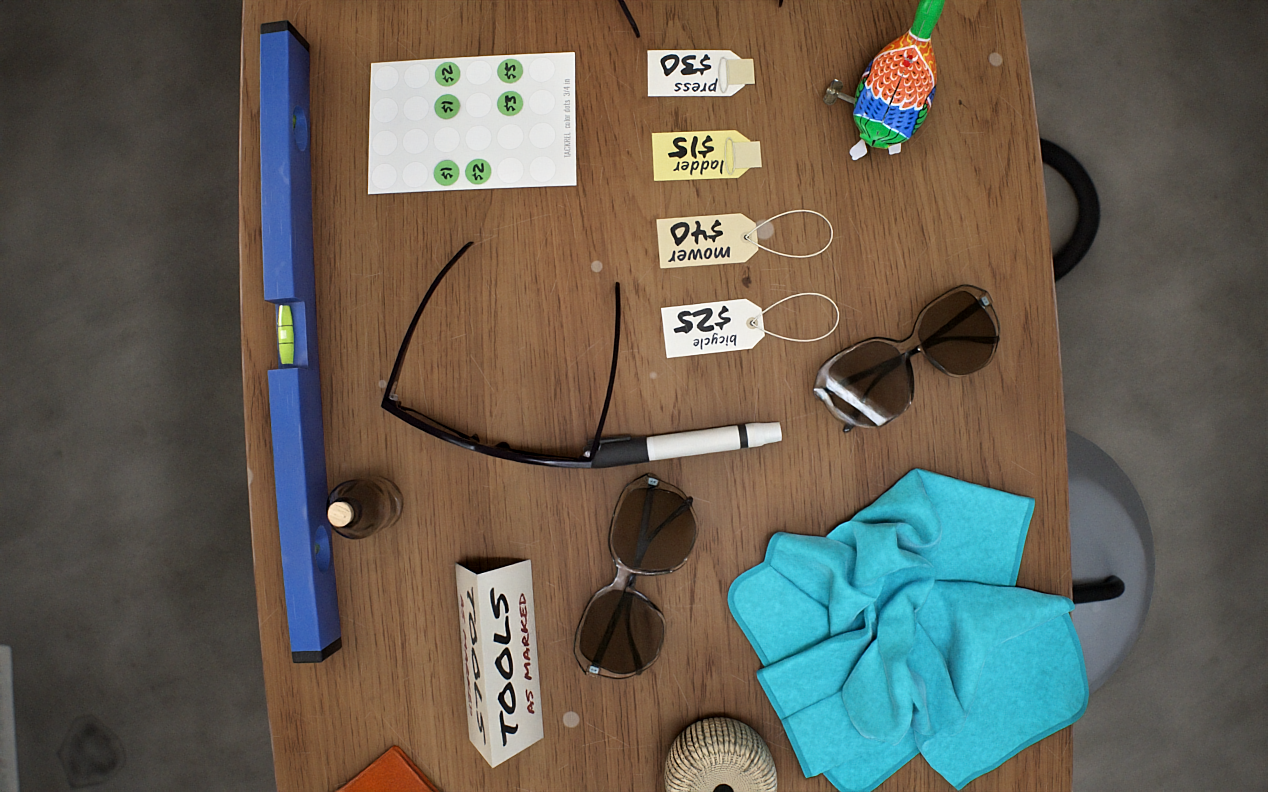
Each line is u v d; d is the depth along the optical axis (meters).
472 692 0.726
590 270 0.766
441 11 0.775
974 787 0.747
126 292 1.511
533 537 0.757
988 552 0.753
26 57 1.530
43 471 1.499
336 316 0.765
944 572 0.753
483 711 0.695
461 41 0.774
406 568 0.756
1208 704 1.477
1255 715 1.475
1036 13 1.527
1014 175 0.768
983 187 0.768
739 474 0.759
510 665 0.716
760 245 0.766
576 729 0.751
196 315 1.509
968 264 0.765
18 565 1.492
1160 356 1.502
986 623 0.723
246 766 1.477
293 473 0.708
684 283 0.765
